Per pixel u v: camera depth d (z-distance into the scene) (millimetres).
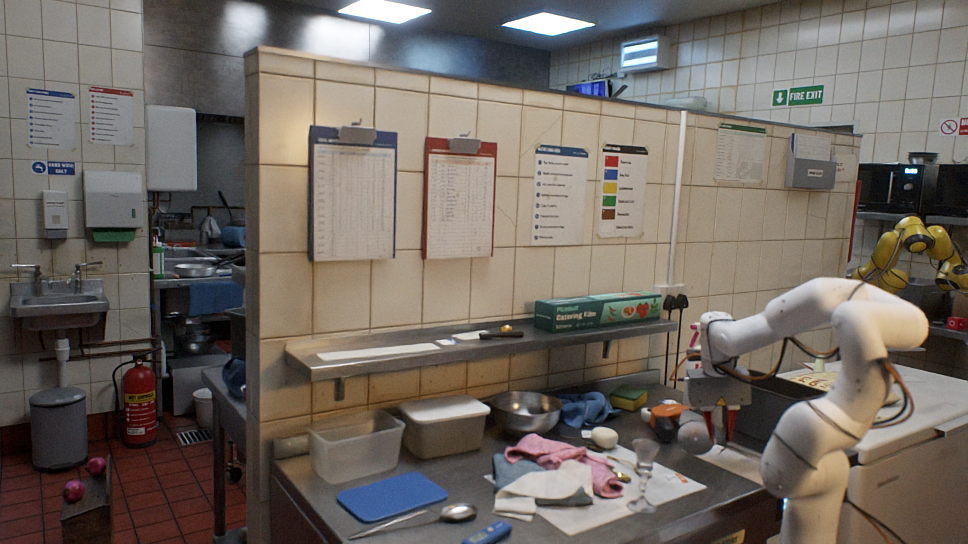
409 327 1780
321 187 1580
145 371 3658
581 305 1947
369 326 1715
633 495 1470
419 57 6141
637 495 1470
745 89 5131
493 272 1913
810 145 2723
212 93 5196
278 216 1543
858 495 1871
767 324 1518
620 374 2272
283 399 1609
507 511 1363
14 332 3350
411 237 1747
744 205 2538
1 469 3354
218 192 6426
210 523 2919
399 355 1588
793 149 2657
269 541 1638
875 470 1893
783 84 4874
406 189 1720
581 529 1315
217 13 5136
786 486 1210
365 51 5847
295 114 1534
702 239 2424
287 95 1518
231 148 6438
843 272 3020
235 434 2034
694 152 2335
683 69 5601
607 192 2121
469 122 1800
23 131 3385
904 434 1968
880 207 3966
